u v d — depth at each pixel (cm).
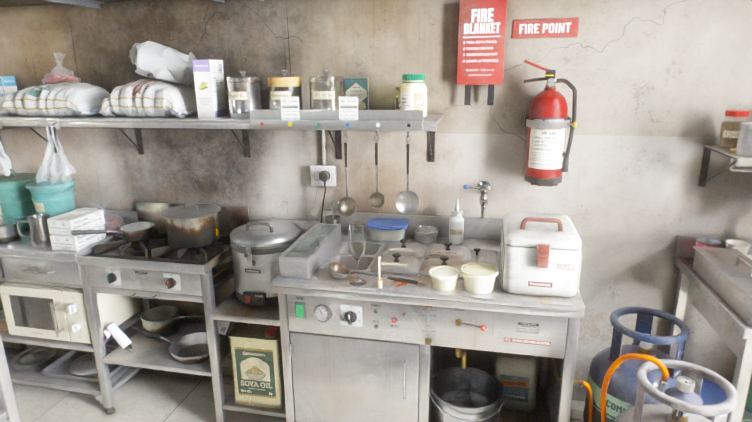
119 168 256.9
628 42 192.9
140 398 257.7
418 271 188.5
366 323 182.7
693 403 138.8
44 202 239.6
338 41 216.5
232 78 204.9
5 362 111.7
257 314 212.6
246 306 220.0
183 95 218.9
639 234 210.2
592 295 221.1
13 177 251.0
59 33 244.5
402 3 206.9
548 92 192.4
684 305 208.8
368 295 175.7
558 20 195.8
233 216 248.0
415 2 205.7
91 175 261.7
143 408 250.1
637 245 211.5
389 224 221.9
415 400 186.8
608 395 172.7
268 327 228.4
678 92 193.6
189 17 228.2
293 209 241.7
